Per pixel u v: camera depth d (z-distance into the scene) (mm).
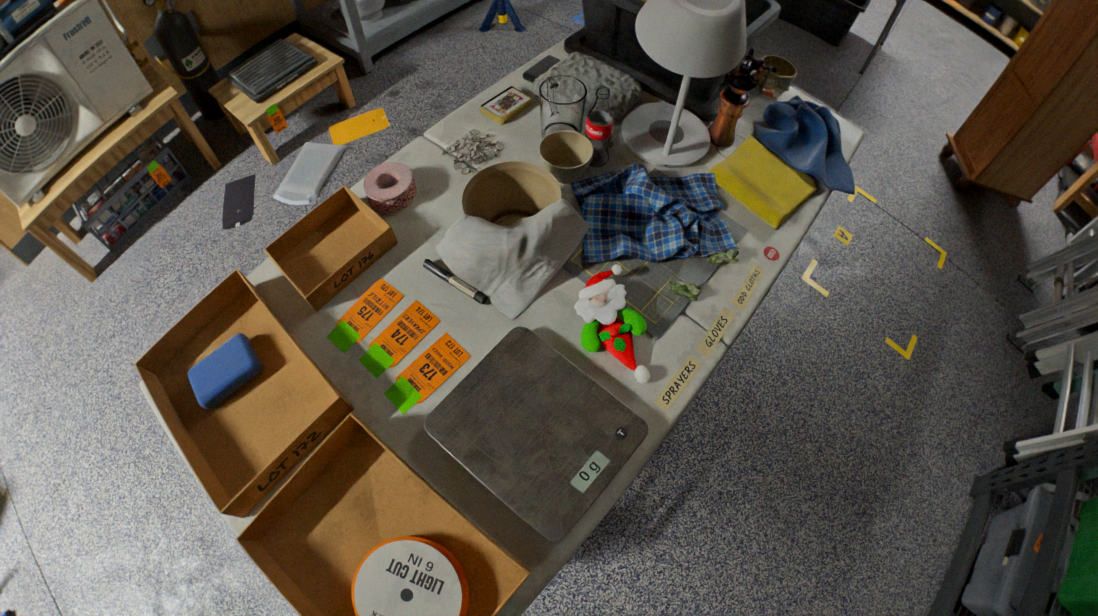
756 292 835
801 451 1447
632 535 1336
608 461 680
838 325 1647
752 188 906
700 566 1297
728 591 1264
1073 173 2071
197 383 692
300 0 2108
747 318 814
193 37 1700
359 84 2153
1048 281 1794
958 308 1700
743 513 1364
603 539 1330
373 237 859
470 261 757
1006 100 1612
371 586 585
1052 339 1652
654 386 756
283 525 639
